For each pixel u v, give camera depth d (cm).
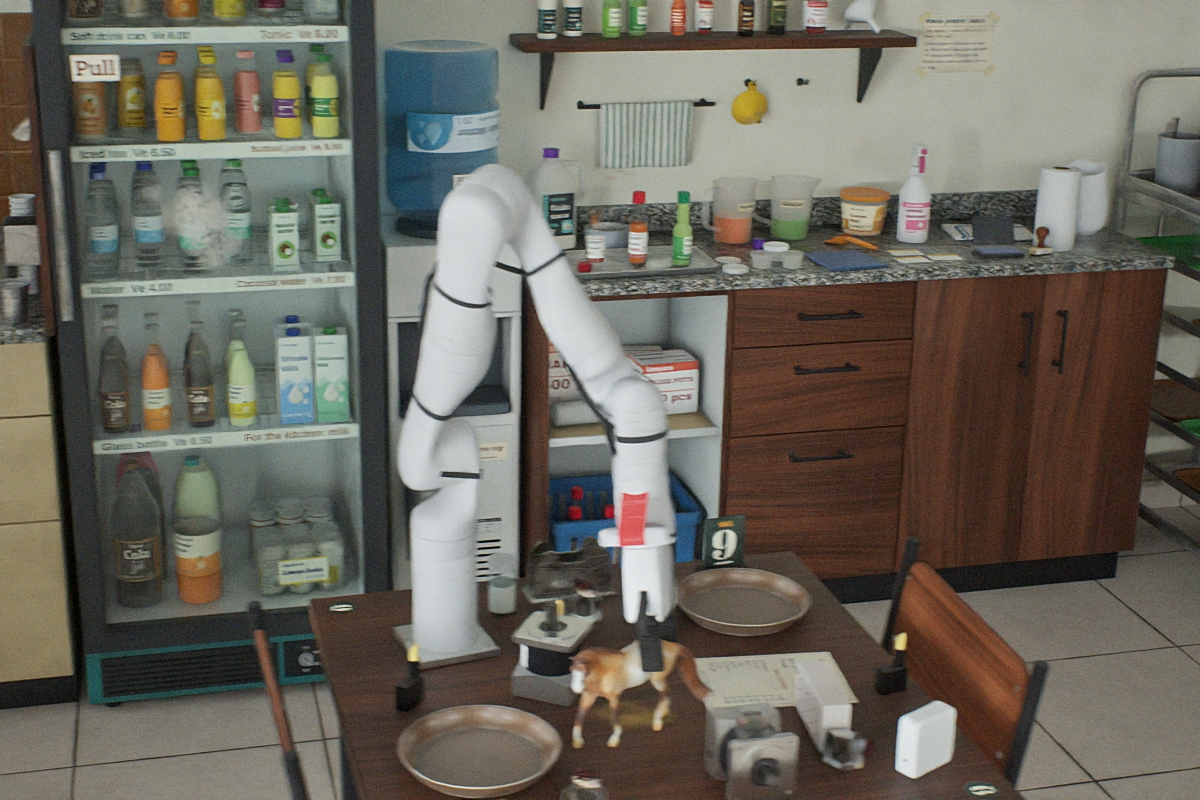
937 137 455.7
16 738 370.6
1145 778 363.6
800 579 276.2
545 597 266.5
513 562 259.3
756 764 211.5
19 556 365.6
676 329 443.5
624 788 215.7
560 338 218.0
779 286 401.9
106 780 355.3
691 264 408.4
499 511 417.2
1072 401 433.7
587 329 217.4
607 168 430.3
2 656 371.3
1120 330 430.9
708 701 237.0
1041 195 427.1
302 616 382.1
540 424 401.0
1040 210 428.1
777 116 442.8
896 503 430.0
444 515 242.0
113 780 355.3
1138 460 444.1
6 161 398.4
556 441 403.5
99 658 376.1
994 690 240.3
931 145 455.9
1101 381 434.1
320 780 356.8
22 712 381.3
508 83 422.8
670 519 223.2
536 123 427.6
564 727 229.9
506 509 417.5
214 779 356.4
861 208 437.2
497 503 416.4
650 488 221.2
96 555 366.0
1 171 398.8
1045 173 424.7
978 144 459.2
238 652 383.5
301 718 381.1
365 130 352.8
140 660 378.4
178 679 381.9
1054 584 455.8
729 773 211.4
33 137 341.6
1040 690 230.4
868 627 429.4
